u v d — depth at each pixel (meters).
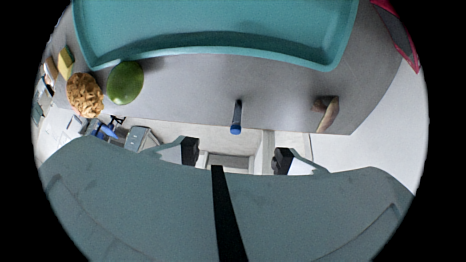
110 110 0.254
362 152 0.182
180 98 0.193
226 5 0.082
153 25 0.096
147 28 0.097
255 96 0.173
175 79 0.163
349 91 0.129
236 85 0.162
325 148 0.358
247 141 2.226
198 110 0.212
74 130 2.066
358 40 0.070
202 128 2.062
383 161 0.107
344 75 0.114
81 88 0.115
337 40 0.075
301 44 0.100
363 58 0.083
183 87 0.174
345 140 0.257
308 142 0.483
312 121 0.196
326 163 0.335
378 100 0.117
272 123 0.216
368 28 0.050
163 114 0.235
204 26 0.101
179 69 0.149
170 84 0.171
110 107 0.242
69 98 0.102
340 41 0.071
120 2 0.059
